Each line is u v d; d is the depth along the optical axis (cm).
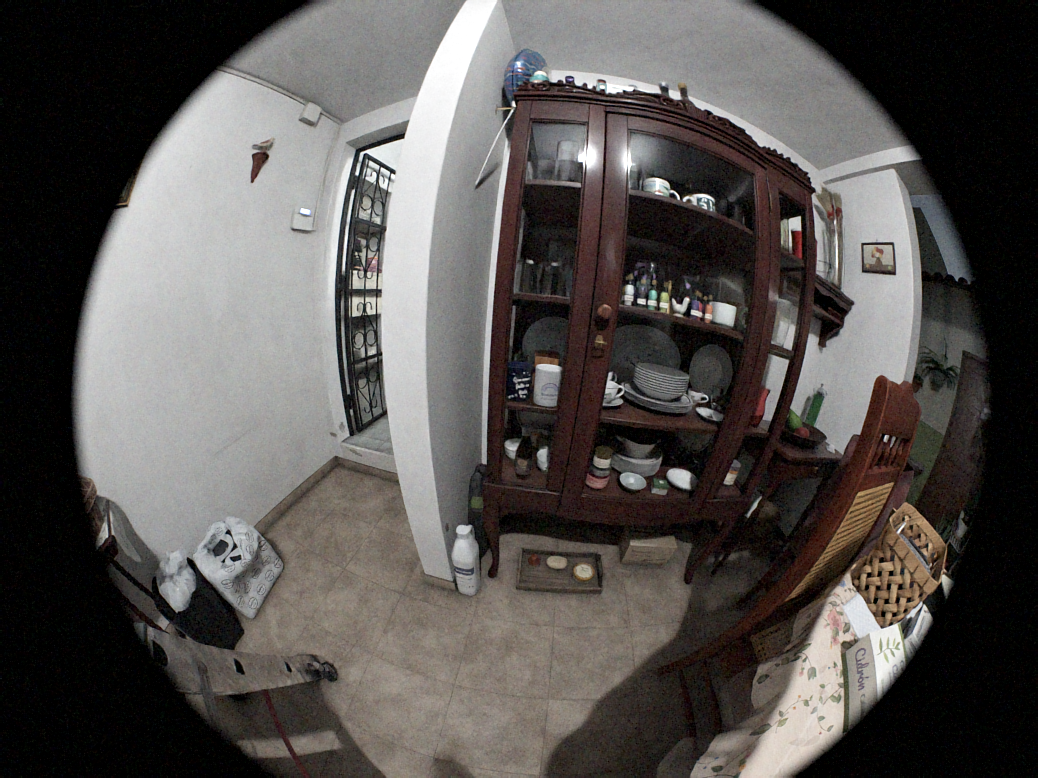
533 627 74.0
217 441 56.7
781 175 32.7
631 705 41.0
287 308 91.7
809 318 47.0
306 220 81.5
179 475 33.4
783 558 58.3
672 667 46.6
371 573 83.2
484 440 117.0
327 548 86.8
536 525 127.0
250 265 60.7
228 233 41.6
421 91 29.2
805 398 91.7
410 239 44.9
